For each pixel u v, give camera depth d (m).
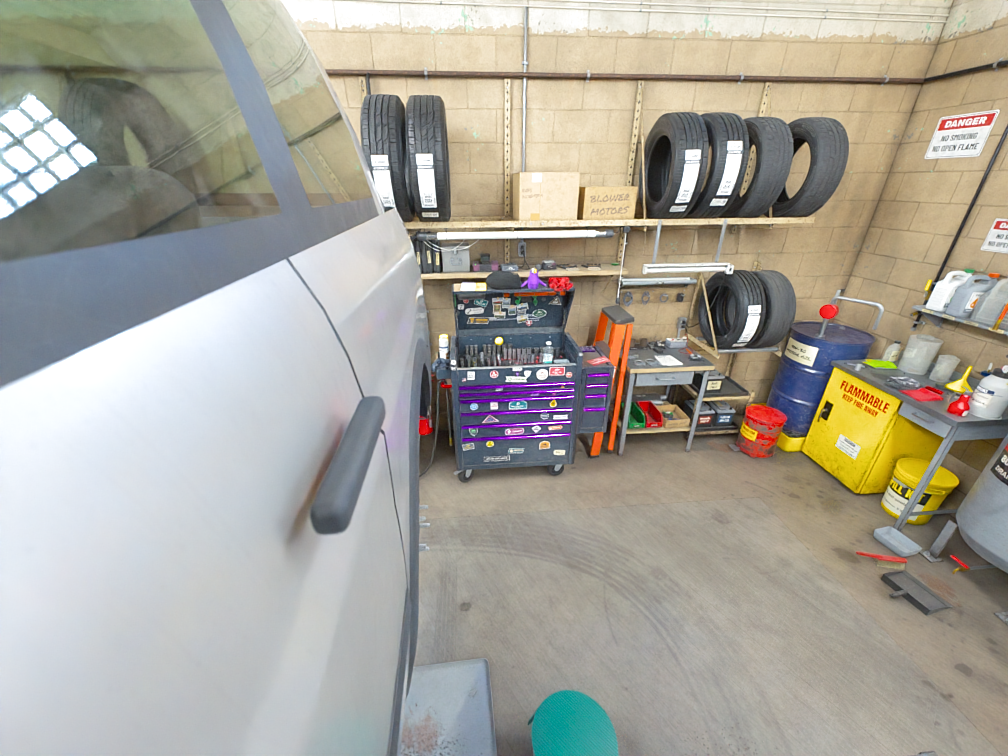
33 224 0.610
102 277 0.190
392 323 0.677
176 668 0.162
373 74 2.665
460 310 3.050
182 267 0.242
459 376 2.803
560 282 2.790
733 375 3.988
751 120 2.666
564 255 3.331
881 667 2.028
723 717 1.842
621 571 2.533
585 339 3.681
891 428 2.843
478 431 3.018
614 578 2.488
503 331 3.174
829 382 3.283
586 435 3.889
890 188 3.255
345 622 0.301
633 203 2.794
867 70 2.932
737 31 2.764
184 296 0.239
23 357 0.150
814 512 2.975
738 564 2.575
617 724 1.820
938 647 2.113
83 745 0.127
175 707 0.159
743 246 3.426
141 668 0.149
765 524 2.873
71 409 0.159
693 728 1.805
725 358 3.895
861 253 3.517
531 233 2.799
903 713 1.852
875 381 2.881
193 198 0.704
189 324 0.234
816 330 3.533
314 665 0.245
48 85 2.581
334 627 0.278
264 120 0.403
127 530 0.159
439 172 2.356
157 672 0.154
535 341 3.192
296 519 0.269
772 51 2.832
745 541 2.739
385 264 0.737
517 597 2.378
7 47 2.485
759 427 3.445
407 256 1.014
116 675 0.141
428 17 2.593
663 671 2.016
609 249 3.341
